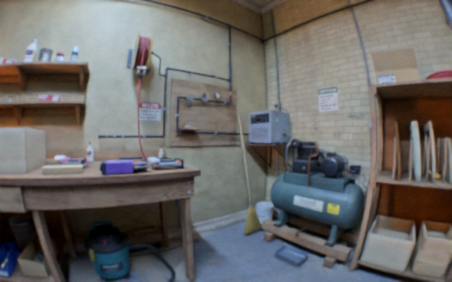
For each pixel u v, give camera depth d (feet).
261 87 8.167
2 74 2.396
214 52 6.684
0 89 2.506
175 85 5.800
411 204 3.284
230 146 7.223
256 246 5.465
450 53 1.954
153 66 5.393
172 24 5.631
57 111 3.736
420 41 2.740
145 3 4.962
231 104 7.122
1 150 1.685
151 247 4.203
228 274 4.068
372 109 3.307
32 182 1.862
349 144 5.261
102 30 4.290
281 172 7.730
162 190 3.303
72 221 4.000
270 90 8.155
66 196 2.287
